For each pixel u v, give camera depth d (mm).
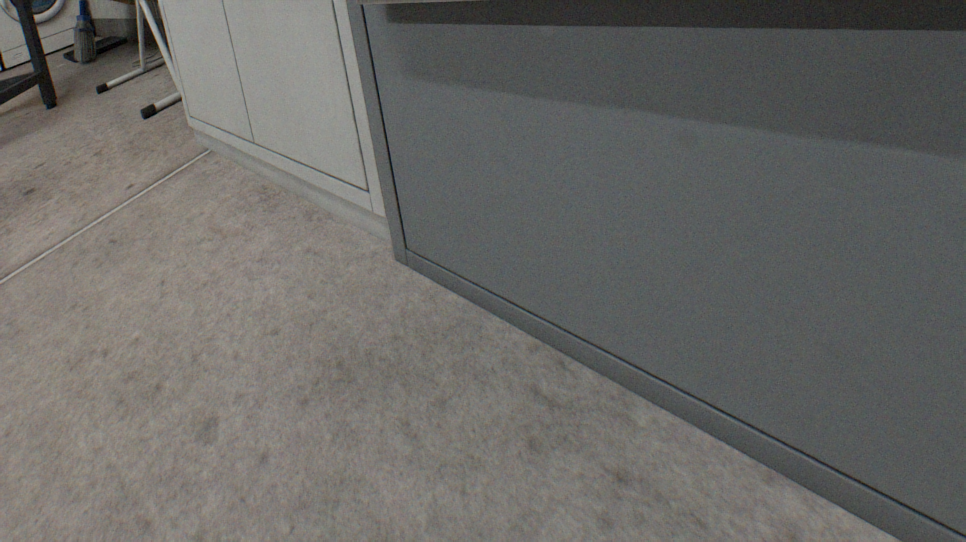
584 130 337
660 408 343
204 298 579
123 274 670
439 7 412
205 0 814
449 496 328
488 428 361
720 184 281
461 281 473
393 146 505
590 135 335
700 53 273
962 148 207
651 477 308
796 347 271
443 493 331
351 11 505
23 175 1157
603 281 354
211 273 620
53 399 499
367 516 330
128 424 447
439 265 497
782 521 274
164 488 385
